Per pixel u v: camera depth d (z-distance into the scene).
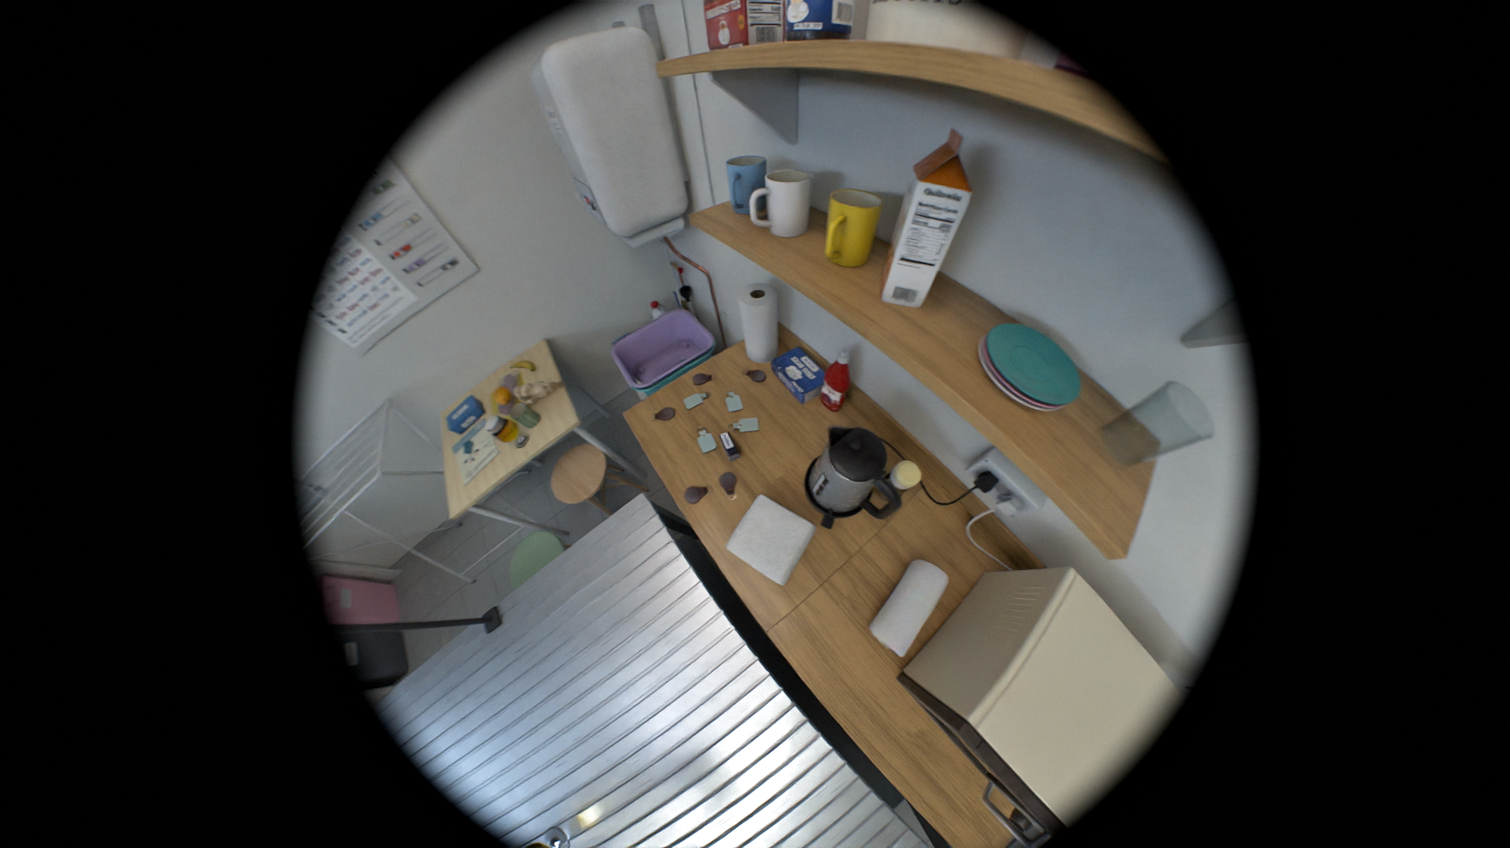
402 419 0.903
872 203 0.355
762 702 0.561
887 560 0.633
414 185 0.551
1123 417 0.274
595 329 1.453
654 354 1.444
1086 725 0.261
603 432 1.856
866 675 0.524
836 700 0.504
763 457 0.763
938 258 0.289
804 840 0.411
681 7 0.347
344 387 0.715
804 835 0.416
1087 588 0.351
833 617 0.583
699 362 1.277
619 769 0.480
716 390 0.870
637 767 0.485
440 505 1.402
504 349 1.171
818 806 0.447
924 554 0.634
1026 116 0.197
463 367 1.074
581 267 1.171
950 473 0.663
